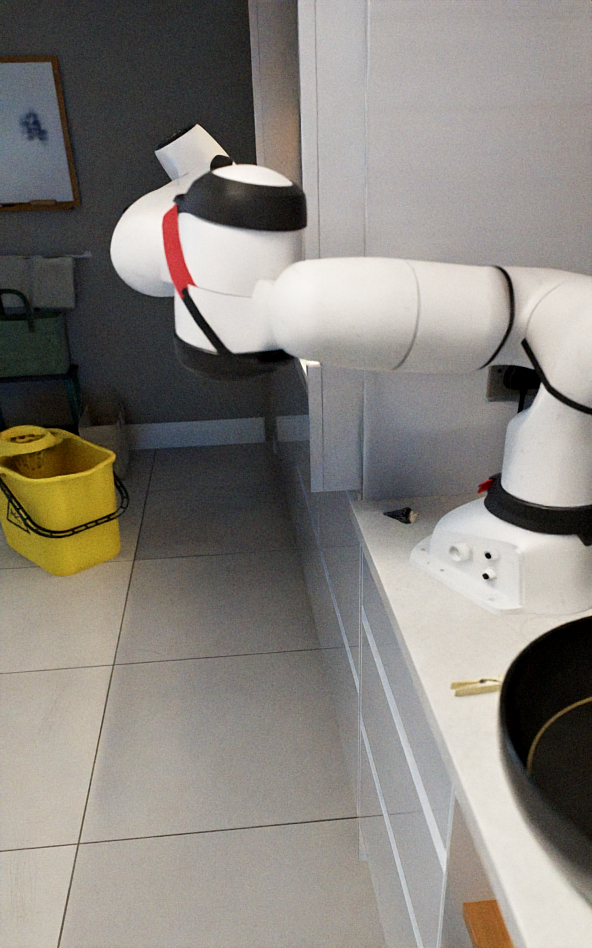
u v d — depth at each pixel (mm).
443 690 698
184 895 1420
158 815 1595
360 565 1164
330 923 1360
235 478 3264
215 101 2971
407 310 616
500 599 824
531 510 772
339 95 865
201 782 1676
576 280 696
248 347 680
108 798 1641
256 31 1695
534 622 795
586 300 654
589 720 651
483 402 1036
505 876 518
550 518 765
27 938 1349
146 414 3561
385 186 891
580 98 866
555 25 829
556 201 918
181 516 2930
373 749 1178
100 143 3002
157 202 728
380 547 956
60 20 2797
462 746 632
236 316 664
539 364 700
